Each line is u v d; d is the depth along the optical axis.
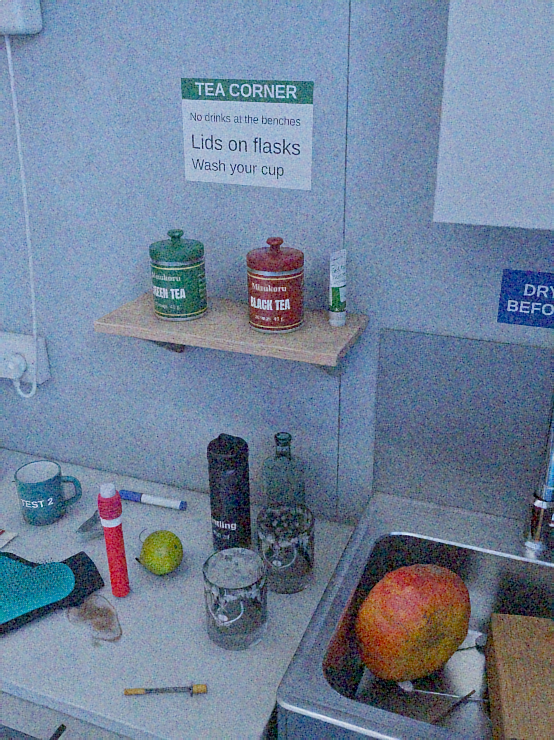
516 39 0.754
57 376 1.396
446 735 0.784
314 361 0.973
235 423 1.280
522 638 0.988
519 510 1.130
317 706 0.819
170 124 1.101
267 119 1.039
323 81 0.991
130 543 1.227
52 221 1.255
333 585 1.003
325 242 1.083
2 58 1.164
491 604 1.098
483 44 0.767
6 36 1.106
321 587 1.122
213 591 0.971
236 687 0.947
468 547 1.083
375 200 1.030
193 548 1.213
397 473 1.187
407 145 0.983
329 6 0.950
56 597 1.080
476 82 0.784
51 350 1.375
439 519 1.144
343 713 0.811
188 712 0.912
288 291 1.007
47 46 1.126
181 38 1.041
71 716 0.969
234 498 1.142
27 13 1.069
